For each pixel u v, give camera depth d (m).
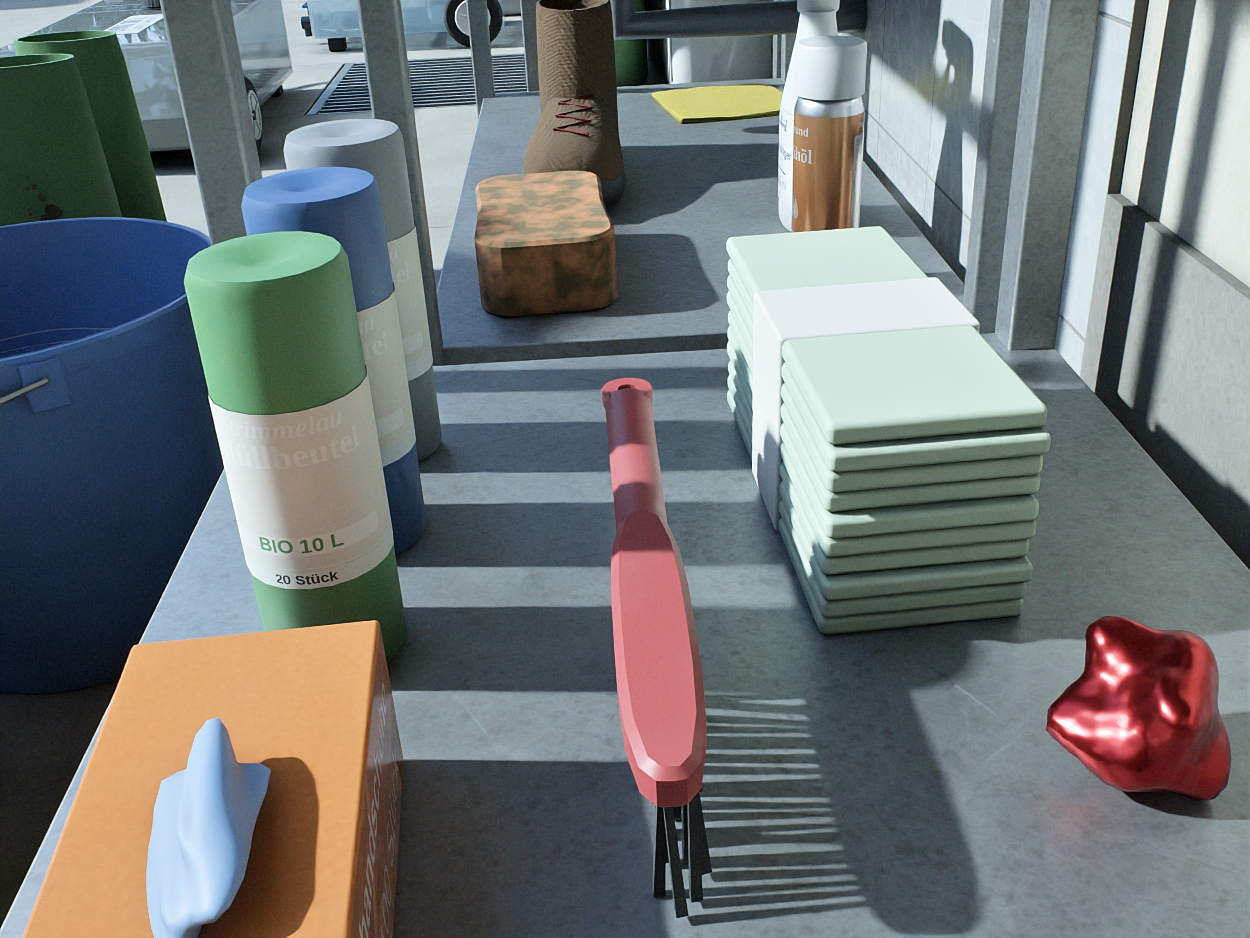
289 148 0.584
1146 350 0.724
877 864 0.407
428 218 1.777
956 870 0.403
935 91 1.119
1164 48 0.694
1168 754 0.404
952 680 0.487
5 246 0.941
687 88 1.627
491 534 0.598
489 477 0.648
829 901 0.394
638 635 0.413
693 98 1.548
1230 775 0.434
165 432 0.806
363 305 0.523
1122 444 0.648
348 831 0.341
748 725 0.469
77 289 0.964
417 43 3.034
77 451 0.762
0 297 0.950
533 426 0.697
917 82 1.176
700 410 0.705
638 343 0.907
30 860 0.720
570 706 0.484
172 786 0.350
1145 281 0.719
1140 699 0.414
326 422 0.446
